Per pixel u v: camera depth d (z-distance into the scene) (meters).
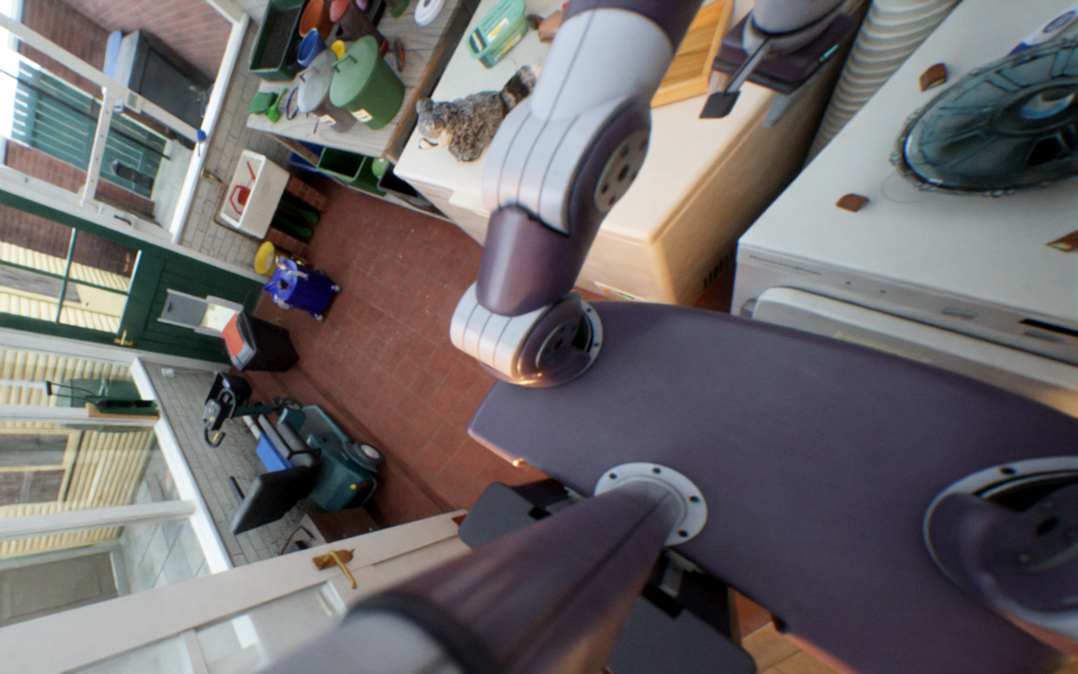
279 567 1.031
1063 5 0.488
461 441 1.905
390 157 1.368
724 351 0.367
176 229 2.692
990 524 0.232
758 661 1.148
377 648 0.076
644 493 0.306
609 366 0.432
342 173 2.404
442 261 2.075
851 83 0.721
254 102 1.886
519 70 0.953
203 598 0.858
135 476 5.134
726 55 0.442
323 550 1.164
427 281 2.134
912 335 0.642
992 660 0.260
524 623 0.093
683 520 0.372
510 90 0.971
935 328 0.628
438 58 1.235
